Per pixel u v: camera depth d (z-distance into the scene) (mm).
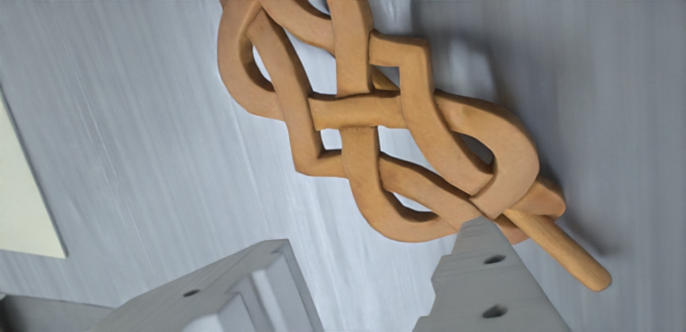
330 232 229
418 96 164
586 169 184
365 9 163
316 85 204
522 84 180
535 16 171
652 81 167
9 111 260
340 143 210
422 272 222
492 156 193
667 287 192
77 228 278
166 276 271
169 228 257
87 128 249
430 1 179
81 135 252
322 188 221
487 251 68
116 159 251
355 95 173
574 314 208
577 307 206
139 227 263
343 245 229
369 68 169
